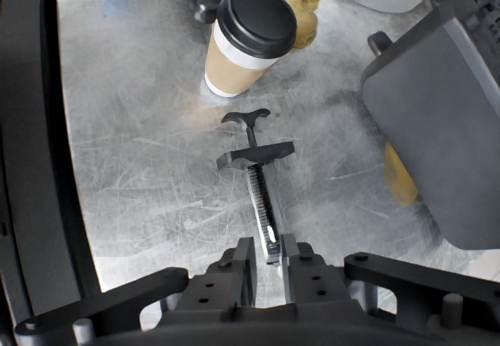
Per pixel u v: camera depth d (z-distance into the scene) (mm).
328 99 367
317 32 390
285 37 228
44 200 247
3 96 251
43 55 285
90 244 242
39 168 252
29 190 244
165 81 300
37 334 61
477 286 66
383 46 373
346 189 345
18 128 251
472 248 337
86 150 258
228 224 289
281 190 316
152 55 302
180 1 329
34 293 225
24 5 276
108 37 289
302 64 367
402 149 358
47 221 244
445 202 342
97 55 281
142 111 285
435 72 272
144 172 273
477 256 409
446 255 382
